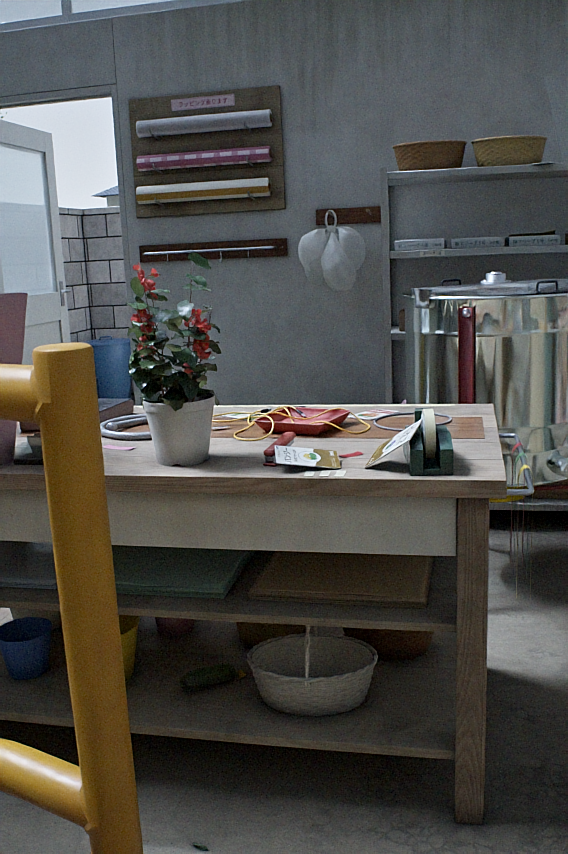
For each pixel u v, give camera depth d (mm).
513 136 3151
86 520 1090
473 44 3392
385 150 3561
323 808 1748
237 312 3855
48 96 3820
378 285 3693
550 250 3143
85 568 1102
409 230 3613
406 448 1619
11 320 1699
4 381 1098
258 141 3648
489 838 1628
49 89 3811
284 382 3881
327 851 1616
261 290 3809
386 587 1761
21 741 2042
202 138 3696
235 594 1799
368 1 3440
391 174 3205
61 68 3778
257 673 1839
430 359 2674
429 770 1861
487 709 2098
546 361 2550
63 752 1990
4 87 3855
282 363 3863
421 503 1557
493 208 3519
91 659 1131
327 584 1793
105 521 1116
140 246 3868
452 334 2589
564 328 2554
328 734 1746
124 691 1181
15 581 1885
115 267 7133
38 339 4724
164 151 3745
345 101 3551
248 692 1933
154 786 1847
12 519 1753
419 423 1554
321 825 1694
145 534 1693
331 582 1803
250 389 3923
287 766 1902
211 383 3957
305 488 1556
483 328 2536
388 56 3473
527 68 3369
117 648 1156
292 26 3527
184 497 1656
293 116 3609
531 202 3482
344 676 1777
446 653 2075
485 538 1535
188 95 3667
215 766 1914
